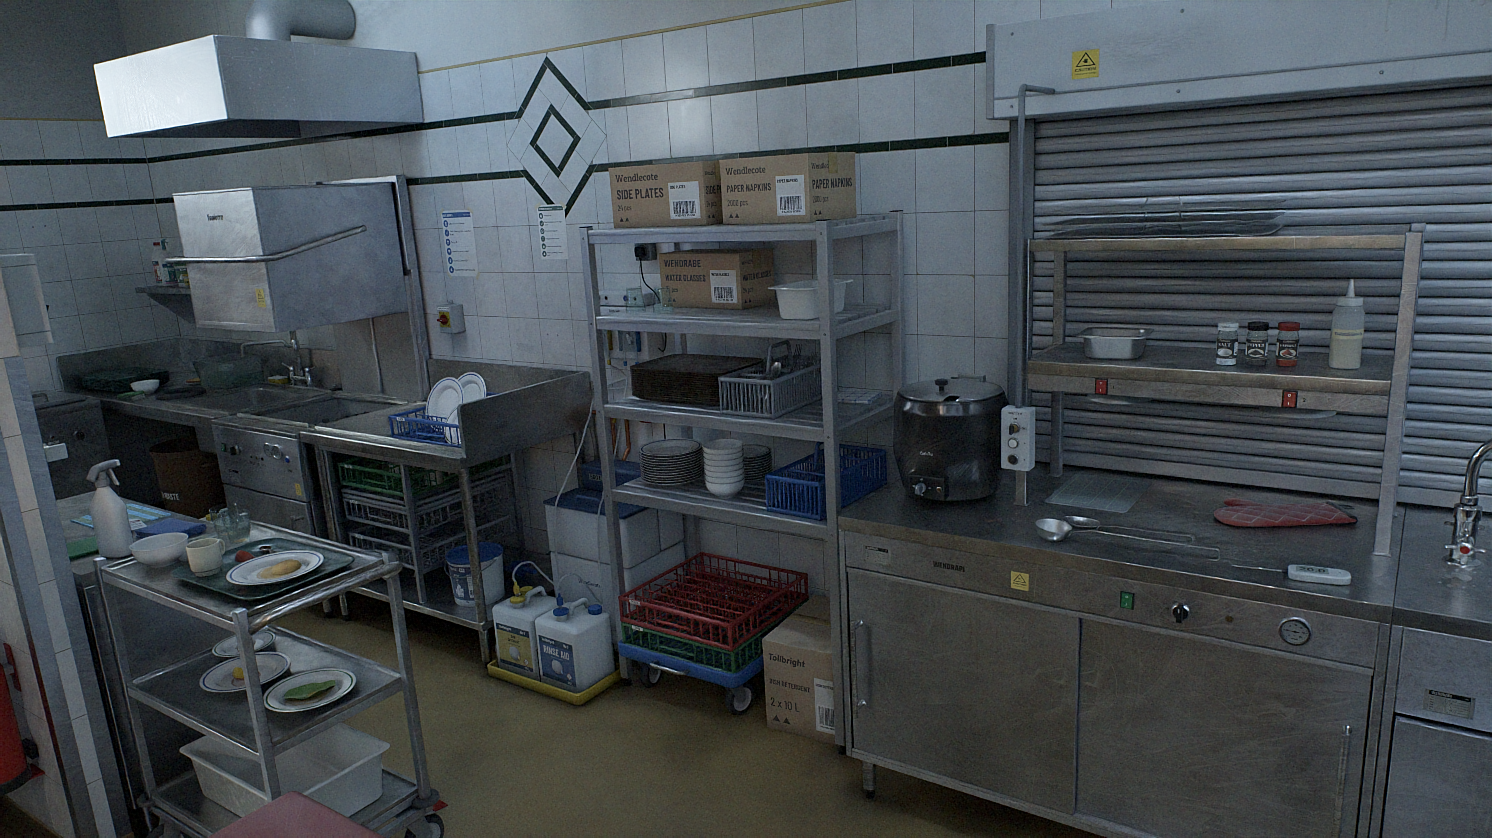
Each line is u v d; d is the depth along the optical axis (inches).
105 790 110.19
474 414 145.89
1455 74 86.06
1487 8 83.87
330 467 168.63
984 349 125.85
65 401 201.56
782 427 120.09
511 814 118.00
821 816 114.34
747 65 136.06
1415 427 99.93
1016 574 98.07
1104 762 98.48
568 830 114.44
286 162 202.17
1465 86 91.98
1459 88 92.21
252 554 106.77
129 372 227.12
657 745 130.83
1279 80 93.53
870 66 125.97
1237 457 110.16
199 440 200.85
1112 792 98.73
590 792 121.43
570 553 156.53
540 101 159.12
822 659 126.30
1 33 208.35
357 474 167.03
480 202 172.31
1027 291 103.03
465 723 139.06
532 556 179.59
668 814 116.31
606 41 148.81
